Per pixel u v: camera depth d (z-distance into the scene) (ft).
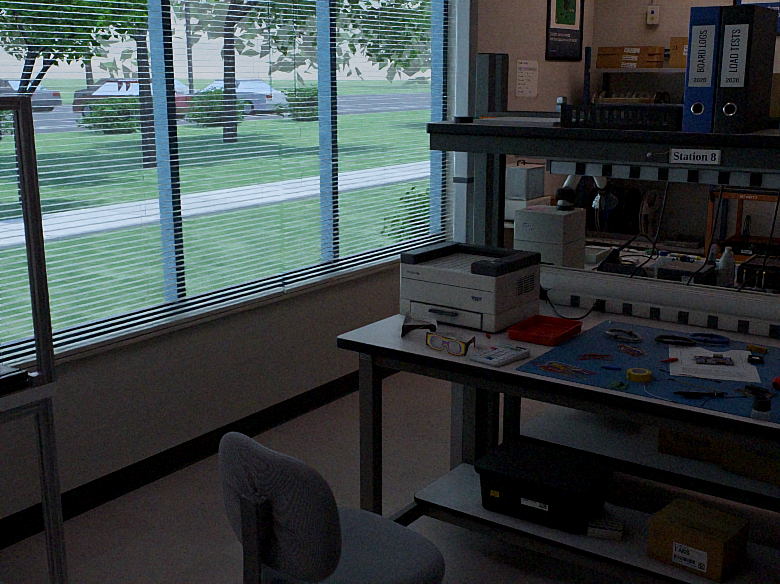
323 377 14.654
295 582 6.868
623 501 11.402
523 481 9.330
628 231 20.567
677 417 7.016
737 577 8.450
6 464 10.236
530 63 18.820
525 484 9.338
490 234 10.687
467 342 8.231
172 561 10.024
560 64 19.924
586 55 19.990
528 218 11.163
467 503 9.906
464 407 10.801
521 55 18.474
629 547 8.985
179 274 12.310
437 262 9.452
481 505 9.859
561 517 9.249
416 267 9.352
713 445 10.854
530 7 18.511
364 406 9.054
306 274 14.437
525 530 9.321
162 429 12.037
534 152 8.976
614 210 20.810
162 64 11.666
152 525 10.820
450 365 8.151
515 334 8.731
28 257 7.038
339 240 14.436
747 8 7.600
